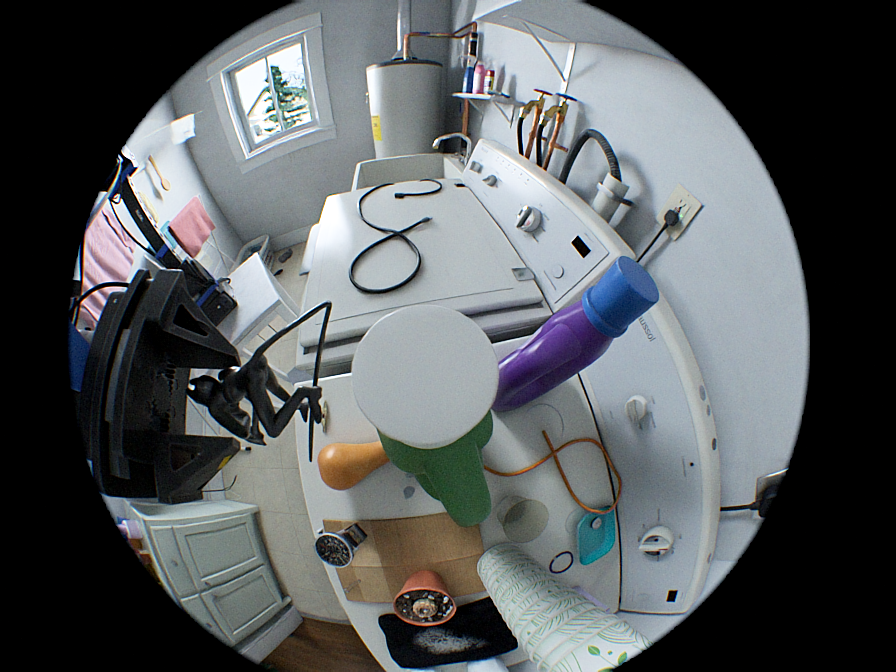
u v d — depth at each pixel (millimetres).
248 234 1501
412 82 590
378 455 252
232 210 1189
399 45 392
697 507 88
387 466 277
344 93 756
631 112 154
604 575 159
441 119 1146
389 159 967
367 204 557
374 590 173
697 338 229
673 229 226
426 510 249
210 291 324
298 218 1626
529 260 450
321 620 431
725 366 158
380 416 67
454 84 765
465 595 174
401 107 733
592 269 311
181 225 510
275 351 1312
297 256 1764
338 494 251
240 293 434
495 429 306
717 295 165
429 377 74
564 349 186
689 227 187
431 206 548
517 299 403
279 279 1629
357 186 788
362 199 574
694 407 148
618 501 231
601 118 239
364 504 248
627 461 236
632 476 220
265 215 1430
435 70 553
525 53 240
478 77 448
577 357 191
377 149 1041
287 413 72
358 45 393
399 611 124
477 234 490
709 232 143
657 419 201
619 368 272
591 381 322
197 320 59
